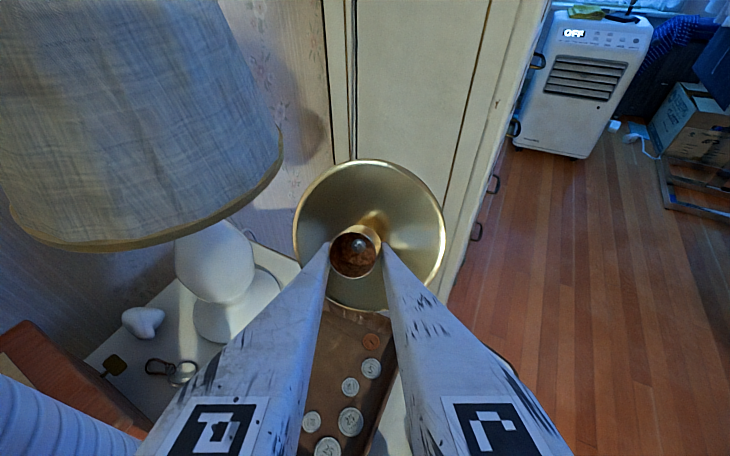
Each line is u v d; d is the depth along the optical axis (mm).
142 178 176
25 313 347
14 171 170
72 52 142
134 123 163
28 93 145
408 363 86
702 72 1540
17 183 175
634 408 1016
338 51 664
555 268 1406
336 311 392
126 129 163
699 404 1023
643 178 1854
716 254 1453
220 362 81
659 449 940
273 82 596
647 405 1022
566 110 1770
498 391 72
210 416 65
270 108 610
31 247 334
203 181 194
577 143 1857
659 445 947
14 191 179
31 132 154
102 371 349
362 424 307
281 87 621
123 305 450
